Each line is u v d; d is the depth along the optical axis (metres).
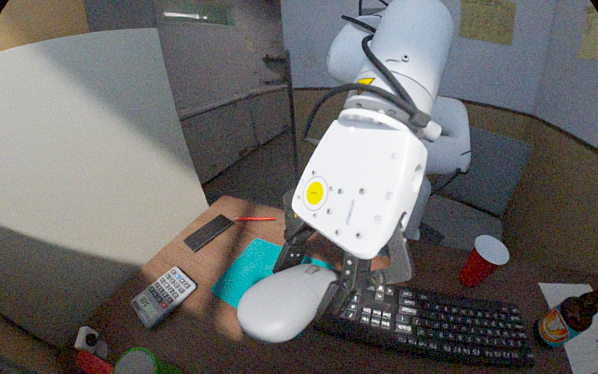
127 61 0.348
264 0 3.166
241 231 0.573
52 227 0.270
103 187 0.372
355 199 0.145
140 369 0.224
